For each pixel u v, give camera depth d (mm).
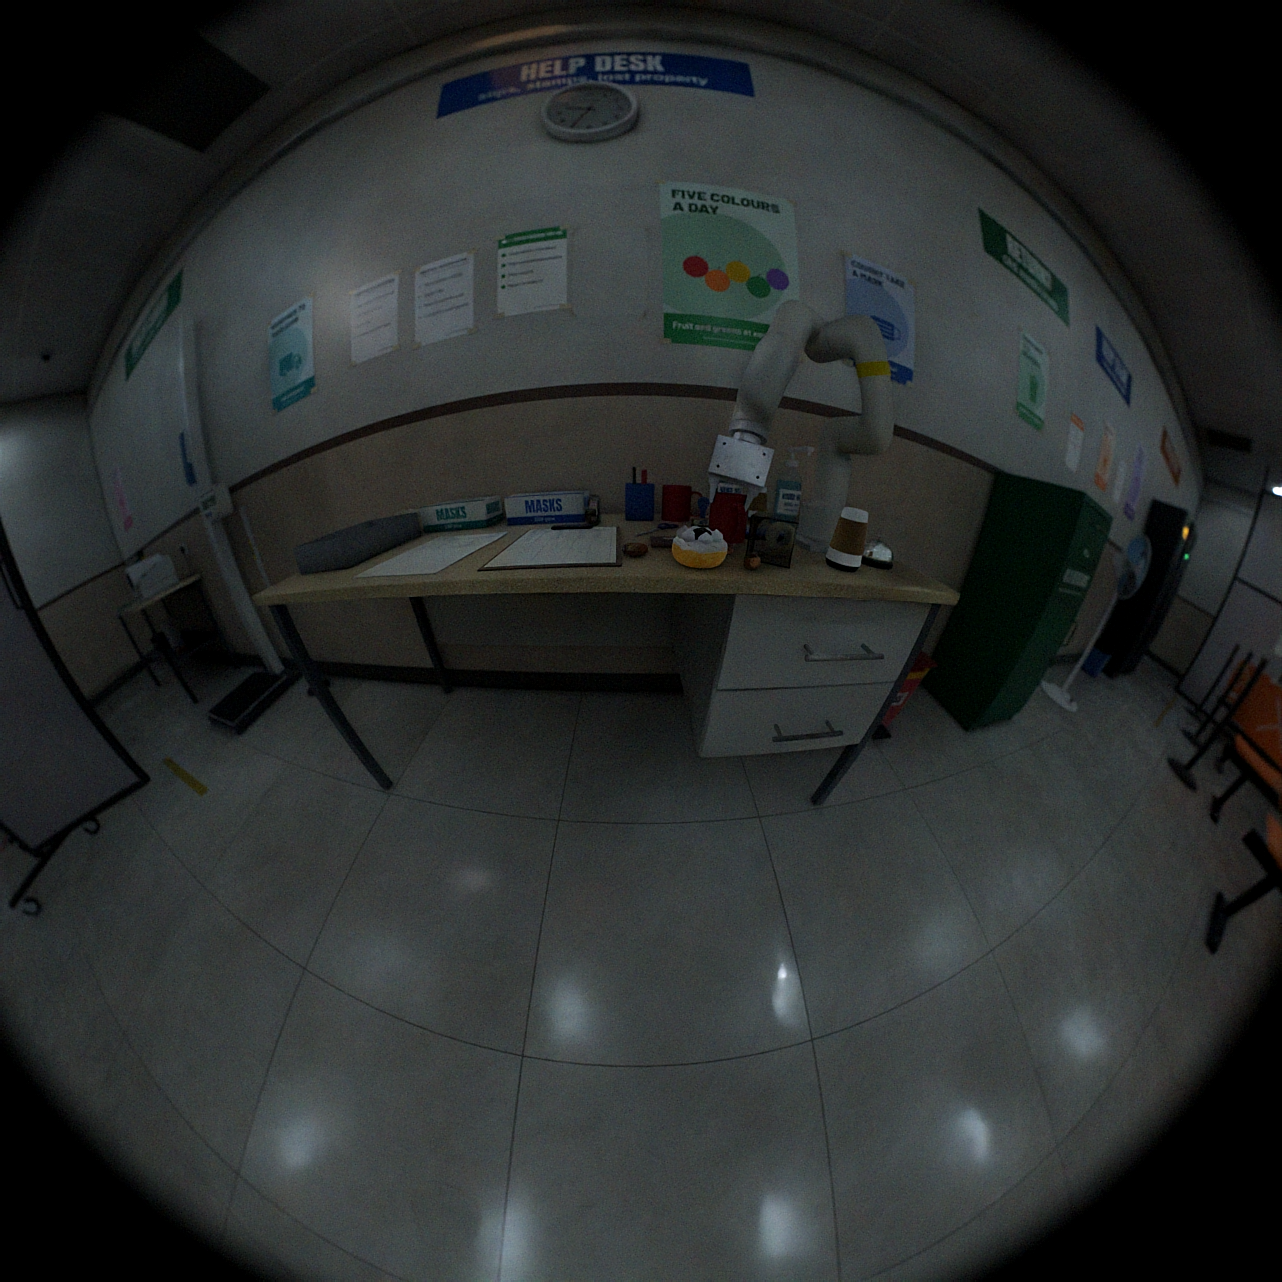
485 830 752
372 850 635
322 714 1086
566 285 574
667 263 532
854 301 516
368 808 750
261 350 510
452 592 425
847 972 371
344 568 529
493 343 660
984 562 837
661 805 840
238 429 658
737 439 486
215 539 806
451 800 825
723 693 537
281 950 303
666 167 335
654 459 843
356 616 1146
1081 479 557
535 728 1115
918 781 778
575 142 274
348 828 674
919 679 857
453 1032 295
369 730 1042
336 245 365
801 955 437
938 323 475
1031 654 669
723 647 499
